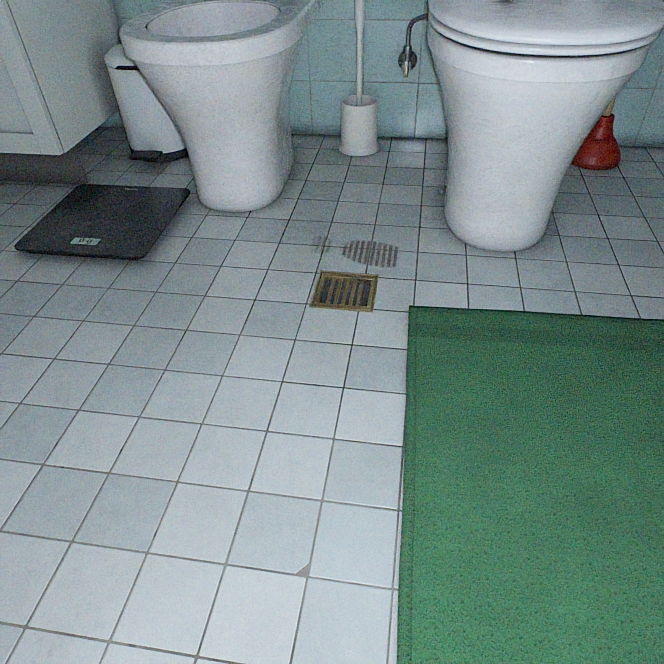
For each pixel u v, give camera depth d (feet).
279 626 1.921
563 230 3.835
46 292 3.445
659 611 1.912
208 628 1.922
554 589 1.978
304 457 2.454
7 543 2.182
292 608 1.965
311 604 1.974
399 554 2.105
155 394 2.766
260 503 2.286
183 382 2.824
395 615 1.938
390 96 4.905
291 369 2.874
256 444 2.515
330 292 3.370
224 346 3.023
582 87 2.601
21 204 4.340
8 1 3.572
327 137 5.194
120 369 2.908
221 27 4.066
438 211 4.082
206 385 2.804
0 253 3.804
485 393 2.693
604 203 4.106
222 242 3.835
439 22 2.813
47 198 4.406
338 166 4.710
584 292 3.300
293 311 3.237
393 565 2.073
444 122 4.985
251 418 2.632
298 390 2.761
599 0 2.689
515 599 1.955
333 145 5.049
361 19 4.245
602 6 2.600
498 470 2.360
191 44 3.089
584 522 2.170
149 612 1.968
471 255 3.631
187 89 3.347
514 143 2.972
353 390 2.751
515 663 1.801
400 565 2.049
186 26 3.944
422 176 4.524
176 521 2.235
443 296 3.307
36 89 3.902
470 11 2.636
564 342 2.944
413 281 3.430
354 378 2.813
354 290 3.381
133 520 2.243
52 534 2.206
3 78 3.897
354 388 2.761
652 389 2.678
